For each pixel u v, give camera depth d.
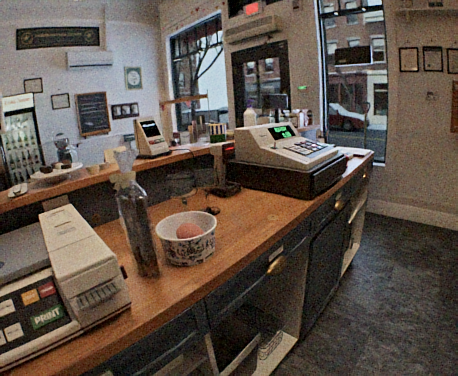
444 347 0.880
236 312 1.307
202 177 0.732
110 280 0.361
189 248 0.505
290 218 0.719
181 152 0.940
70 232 0.427
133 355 0.350
